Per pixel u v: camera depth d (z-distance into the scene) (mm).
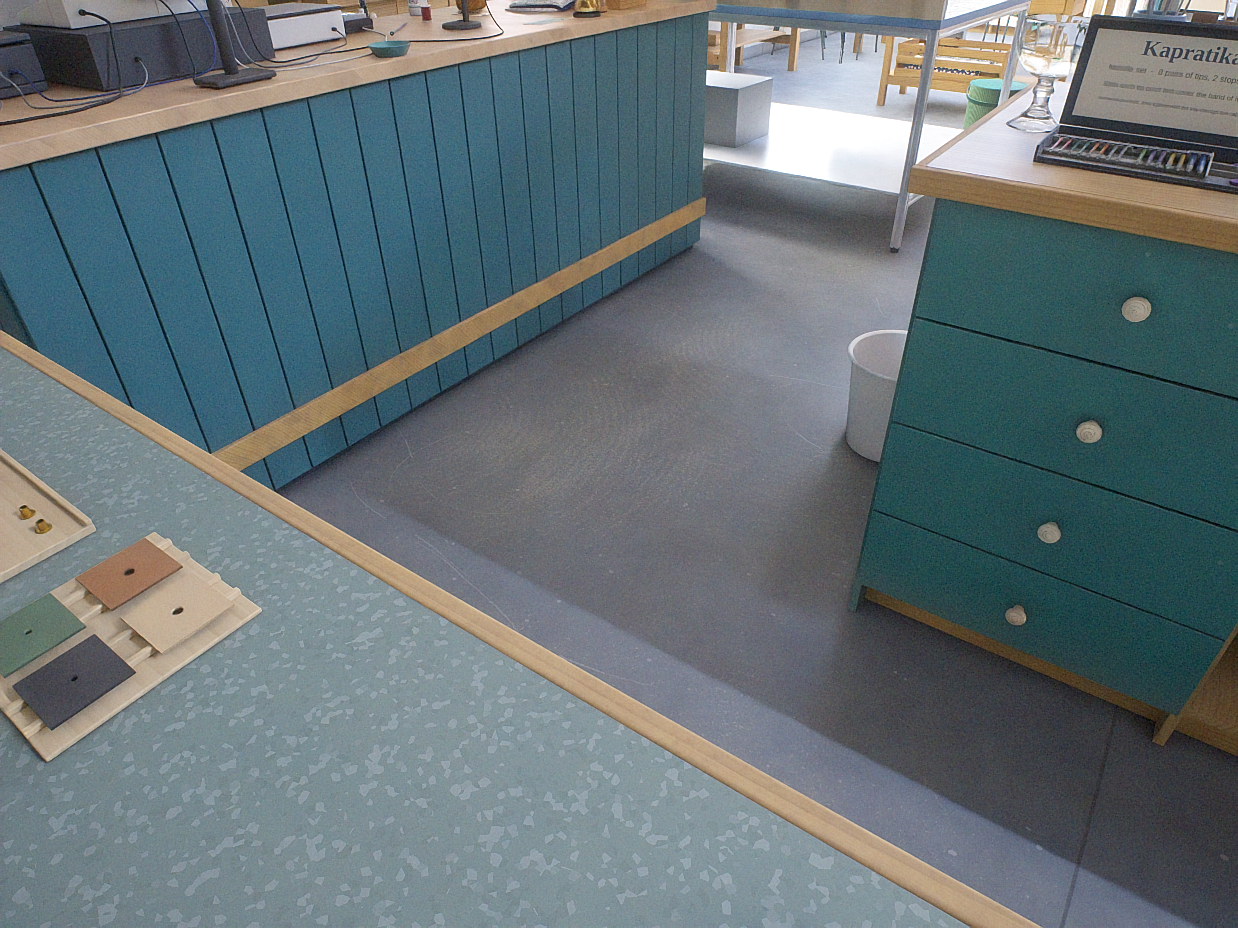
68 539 470
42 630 405
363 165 1849
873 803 1285
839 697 1457
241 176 1610
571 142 2417
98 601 430
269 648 406
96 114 1399
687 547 1798
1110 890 1158
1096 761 1334
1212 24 1043
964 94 5740
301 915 297
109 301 1480
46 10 1602
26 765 350
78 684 377
